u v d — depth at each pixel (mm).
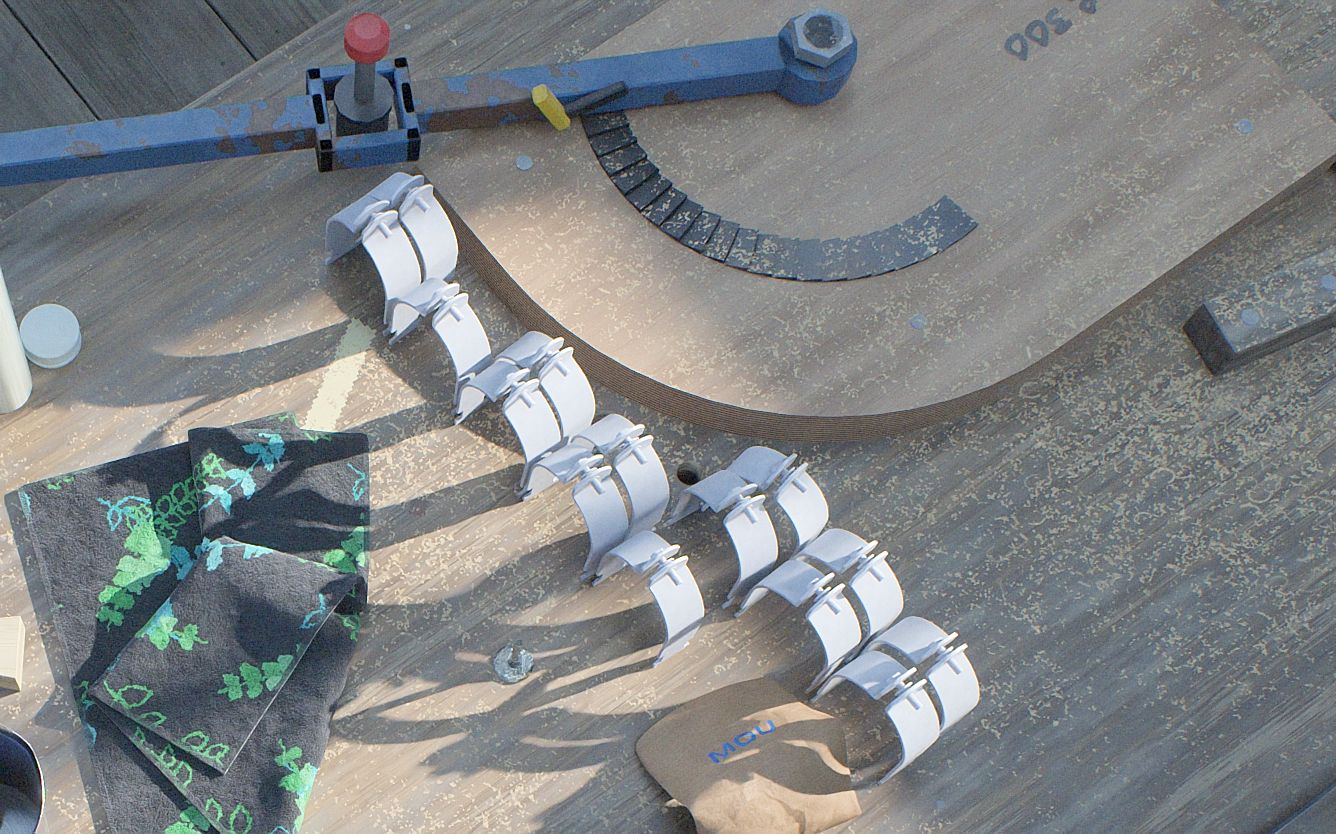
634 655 1464
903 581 1476
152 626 1451
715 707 1430
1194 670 1453
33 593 1486
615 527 1417
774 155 1527
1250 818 1422
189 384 1531
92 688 1446
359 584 1465
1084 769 1434
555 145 1533
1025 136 1528
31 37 2579
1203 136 1525
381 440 1515
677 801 1433
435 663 1465
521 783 1439
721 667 1460
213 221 1570
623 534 1431
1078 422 1509
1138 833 1421
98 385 1532
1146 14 1555
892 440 1508
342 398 1526
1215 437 1504
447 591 1481
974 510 1491
